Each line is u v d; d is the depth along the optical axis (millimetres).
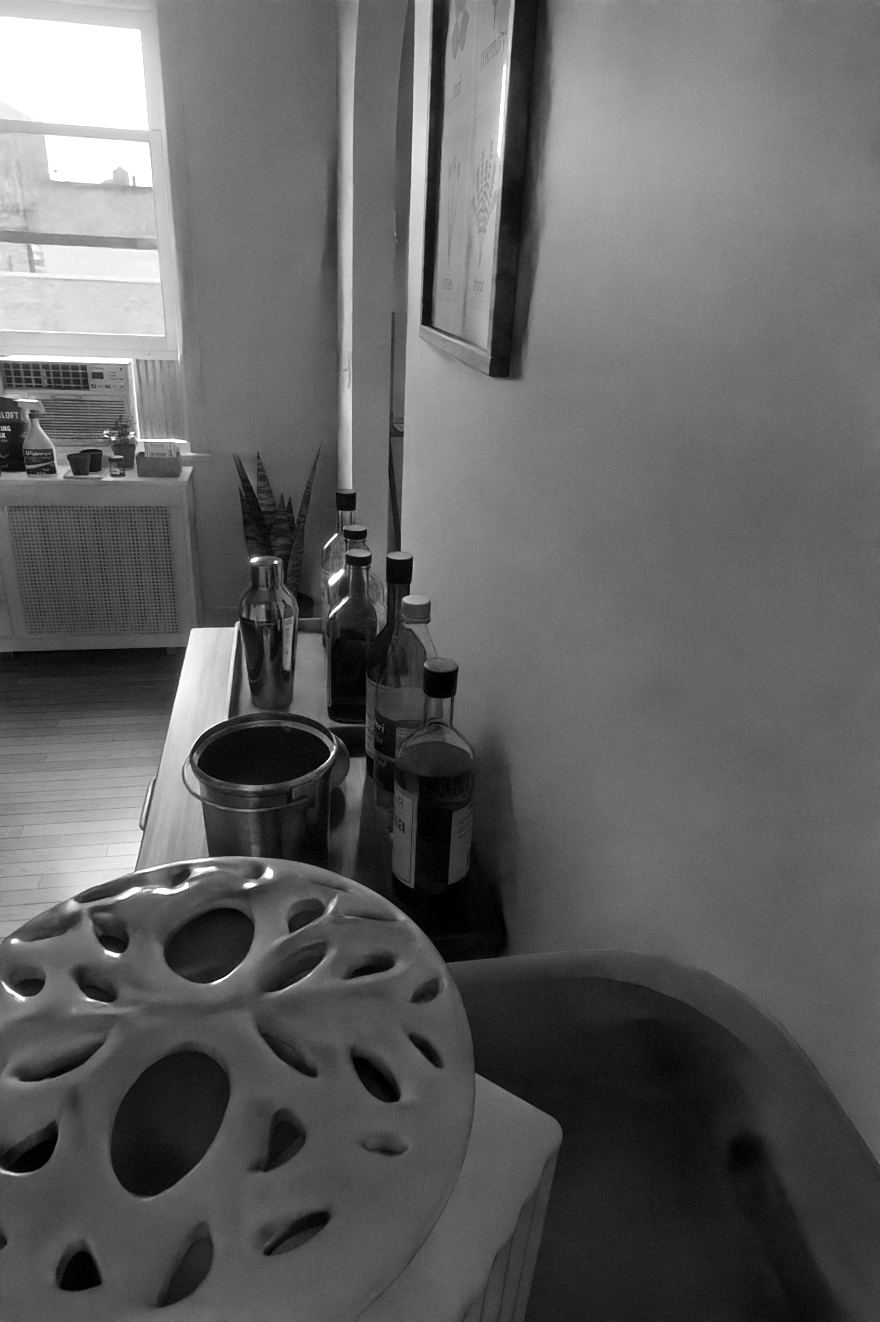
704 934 453
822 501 342
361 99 2281
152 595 3289
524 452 764
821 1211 245
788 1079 277
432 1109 139
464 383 1006
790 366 361
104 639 3319
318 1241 119
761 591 388
